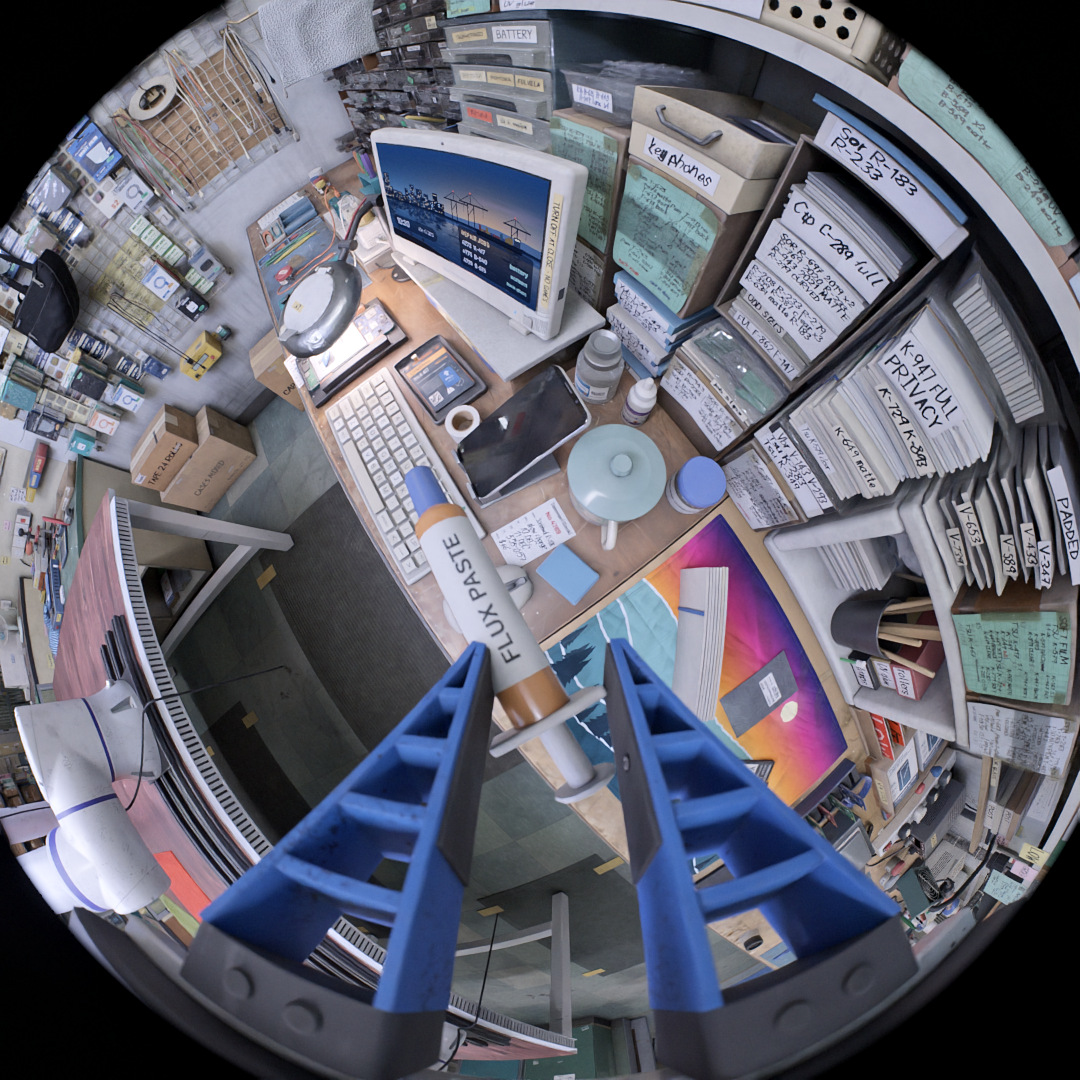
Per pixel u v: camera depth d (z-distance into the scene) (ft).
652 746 0.172
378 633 3.825
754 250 0.654
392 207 1.011
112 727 0.737
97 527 1.311
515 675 0.278
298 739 3.688
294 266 1.678
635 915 3.114
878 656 0.909
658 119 0.401
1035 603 0.196
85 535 1.743
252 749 3.660
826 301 0.556
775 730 1.228
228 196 1.442
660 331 1.103
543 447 1.105
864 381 0.534
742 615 1.307
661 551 1.409
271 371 3.285
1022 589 0.254
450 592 0.311
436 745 0.179
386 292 1.584
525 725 0.267
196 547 3.766
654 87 0.342
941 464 0.423
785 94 0.330
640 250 0.844
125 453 2.585
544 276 0.905
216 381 3.241
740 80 0.391
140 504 1.700
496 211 0.777
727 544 1.346
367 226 1.349
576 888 3.262
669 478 1.357
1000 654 0.308
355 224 1.064
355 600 3.879
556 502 1.396
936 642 0.769
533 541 1.381
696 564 1.342
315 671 3.793
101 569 1.264
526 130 0.719
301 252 1.701
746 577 1.324
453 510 0.341
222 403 3.592
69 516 1.568
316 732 3.697
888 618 0.992
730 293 0.854
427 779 0.188
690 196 0.549
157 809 1.019
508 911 3.224
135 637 1.195
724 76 0.414
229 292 2.425
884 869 0.929
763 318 0.815
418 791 0.194
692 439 1.374
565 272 0.895
